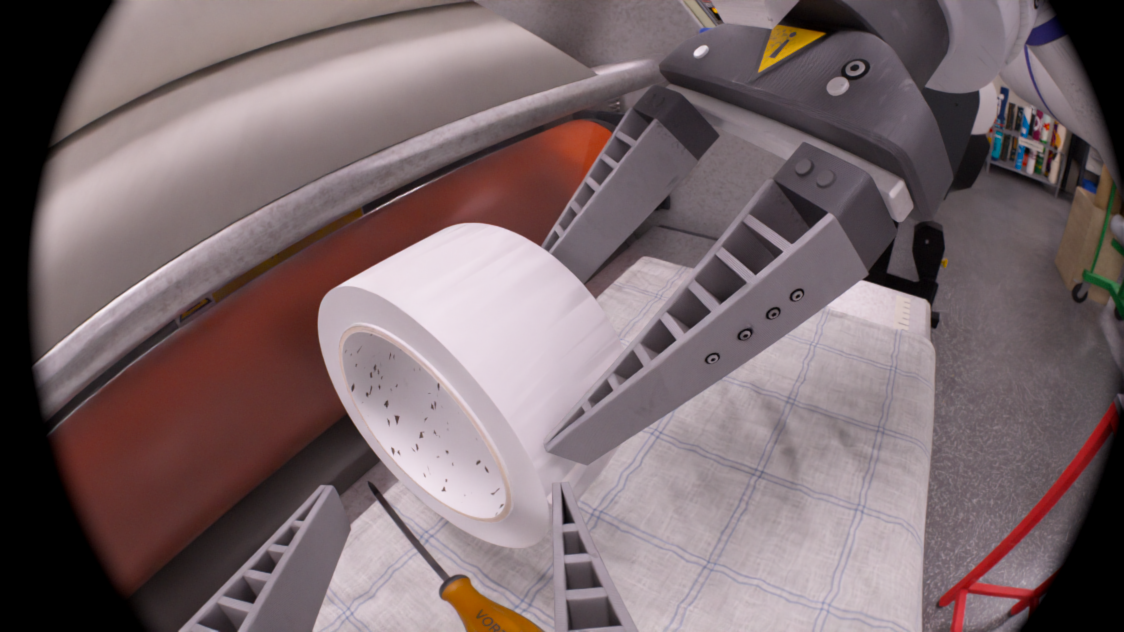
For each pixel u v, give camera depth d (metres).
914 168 0.078
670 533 0.251
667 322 0.108
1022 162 3.271
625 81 0.397
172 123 0.189
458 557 0.245
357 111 0.244
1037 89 0.165
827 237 0.087
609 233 0.164
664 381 0.109
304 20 0.238
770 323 0.102
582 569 0.081
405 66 0.287
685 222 0.578
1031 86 0.174
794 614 0.196
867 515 0.237
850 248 0.090
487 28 0.361
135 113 0.181
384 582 0.228
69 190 0.138
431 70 0.293
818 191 0.089
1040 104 0.178
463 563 0.241
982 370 1.445
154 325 0.148
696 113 0.150
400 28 0.318
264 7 0.201
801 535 0.236
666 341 0.115
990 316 1.702
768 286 0.094
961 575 0.838
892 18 0.090
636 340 0.113
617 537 0.252
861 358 0.353
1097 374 1.237
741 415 0.321
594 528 0.259
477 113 0.280
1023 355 1.457
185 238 0.159
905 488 0.246
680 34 0.456
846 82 0.090
